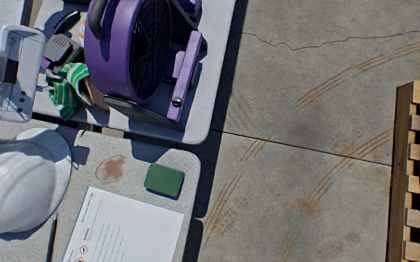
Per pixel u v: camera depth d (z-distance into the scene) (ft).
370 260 4.089
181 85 1.771
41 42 1.523
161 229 1.898
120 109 1.548
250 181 4.324
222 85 4.647
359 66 4.722
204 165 4.374
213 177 4.336
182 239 1.886
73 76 1.776
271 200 4.265
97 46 1.138
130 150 2.011
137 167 1.986
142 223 1.906
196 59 1.898
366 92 4.626
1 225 1.609
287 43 4.807
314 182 4.321
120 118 2.060
